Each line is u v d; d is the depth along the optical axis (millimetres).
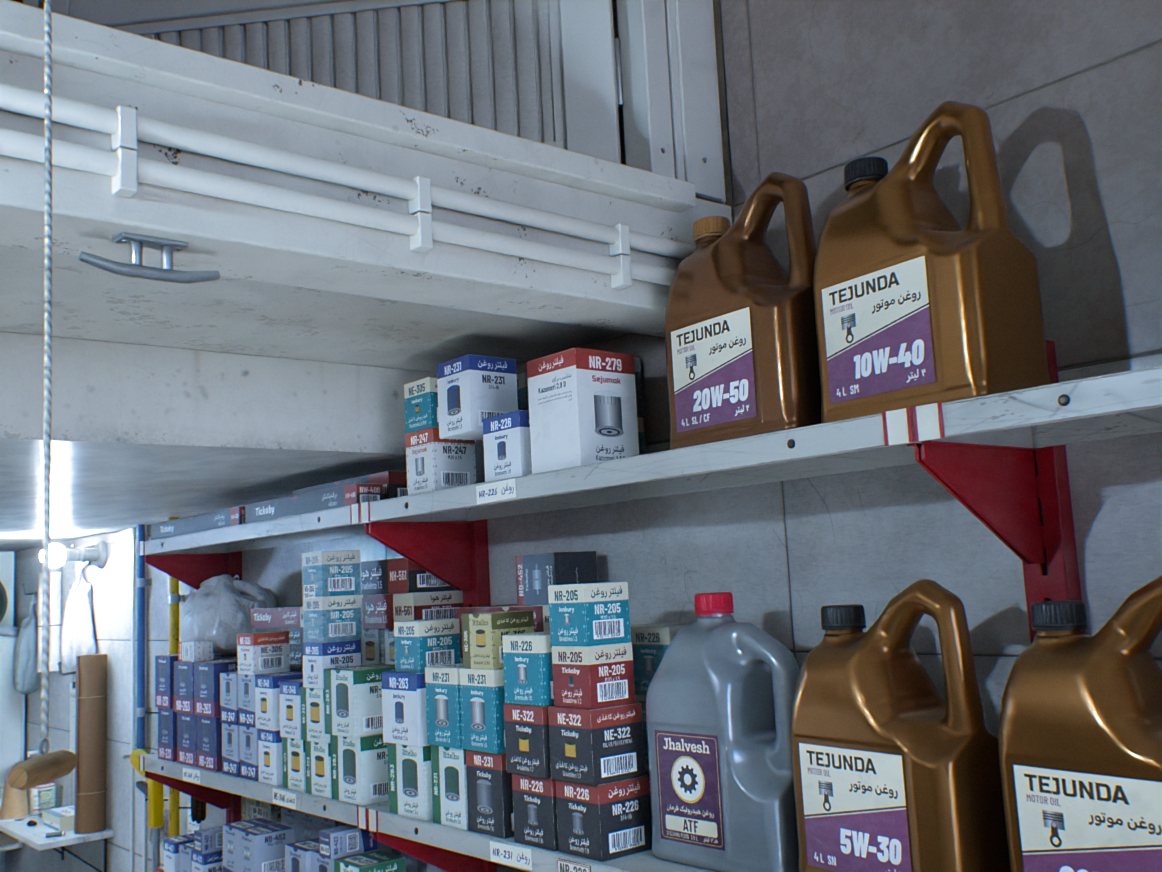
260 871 2044
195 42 1541
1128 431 1083
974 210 1085
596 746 1357
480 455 1802
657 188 1394
